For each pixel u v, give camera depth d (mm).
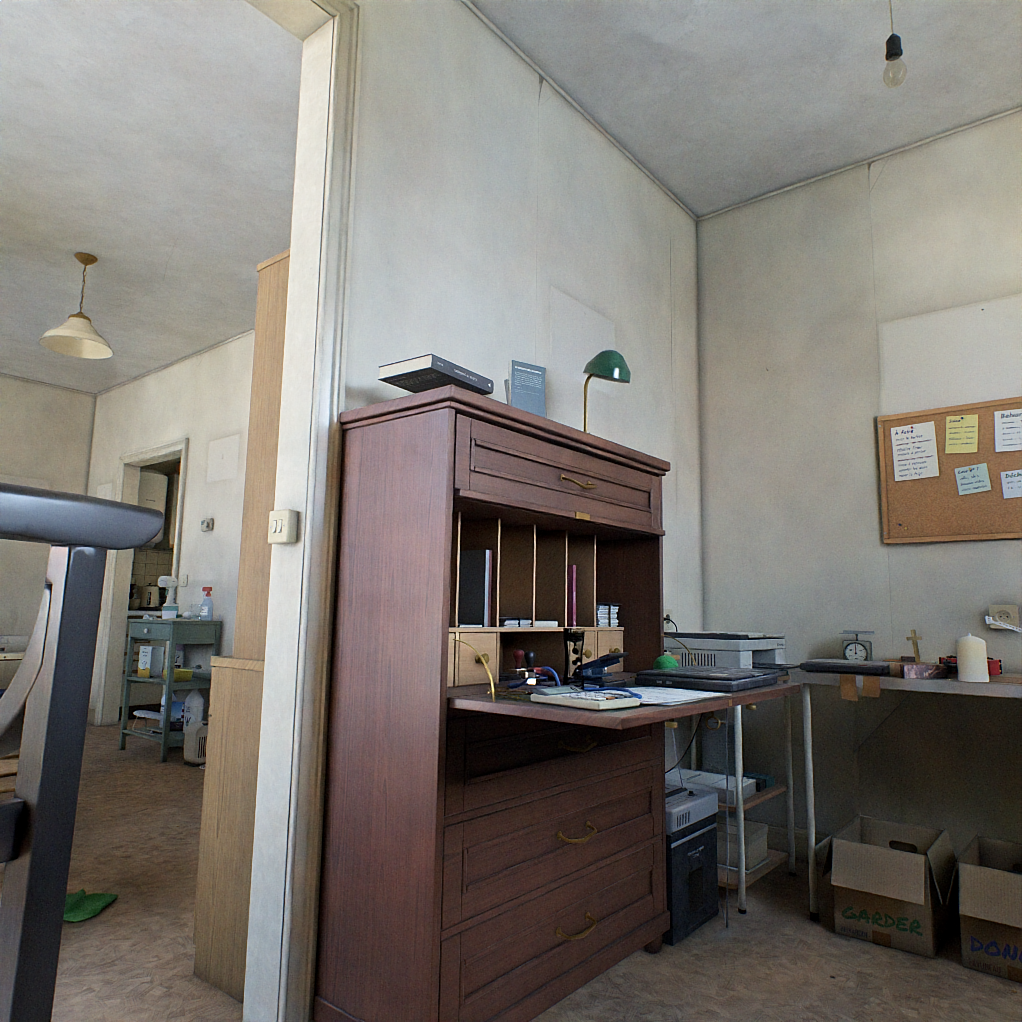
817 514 3024
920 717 2708
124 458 6081
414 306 2037
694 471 3326
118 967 1929
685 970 1969
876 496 2890
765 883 2628
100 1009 1726
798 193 3235
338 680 1682
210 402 5318
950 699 2655
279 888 1610
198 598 5103
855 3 2286
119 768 4305
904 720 2739
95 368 5925
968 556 2671
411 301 2029
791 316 3190
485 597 1819
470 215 2250
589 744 1878
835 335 3063
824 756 2900
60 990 1808
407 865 1479
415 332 2032
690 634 2605
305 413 1758
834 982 1919
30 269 4199
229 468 5044
